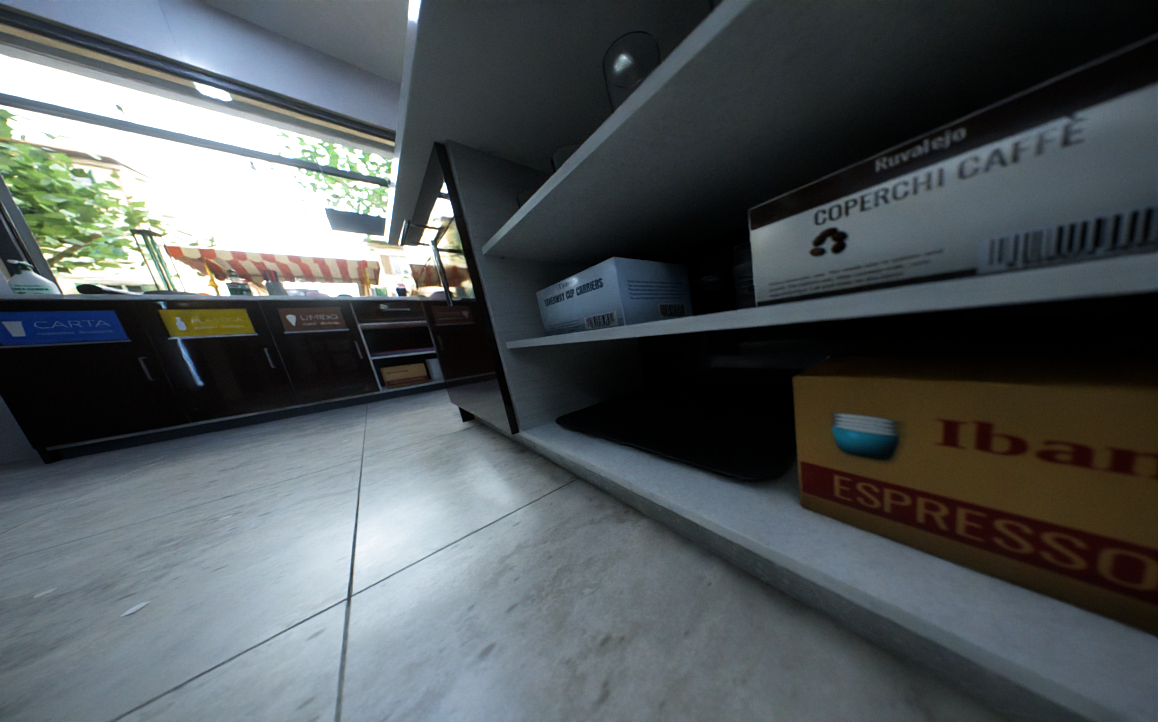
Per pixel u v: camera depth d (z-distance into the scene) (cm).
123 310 121.9
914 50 19.9
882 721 18.3
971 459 17.5
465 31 32.9
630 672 22.4
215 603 33.8
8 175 534.2
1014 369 18.5
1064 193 13.4
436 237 62.9
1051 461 15.3
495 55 36.0
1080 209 13.2
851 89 22.8
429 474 63.4
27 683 26.7
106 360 119.5
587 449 46.0
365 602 31.6
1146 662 13.4
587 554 35.0
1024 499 16.3
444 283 53.7
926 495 19.5
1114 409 13.5
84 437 116.6
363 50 190.6
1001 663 14.3
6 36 135.2
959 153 15.4
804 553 21.6
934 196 16.4
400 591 32.6
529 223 41.6
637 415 60.7
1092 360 18.6
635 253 59.7
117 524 56.1
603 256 63.4
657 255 63.0
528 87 41.0
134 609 34.1
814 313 17.3
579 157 28.5
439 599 30.9
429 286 80.9
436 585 32.8
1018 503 16.5
